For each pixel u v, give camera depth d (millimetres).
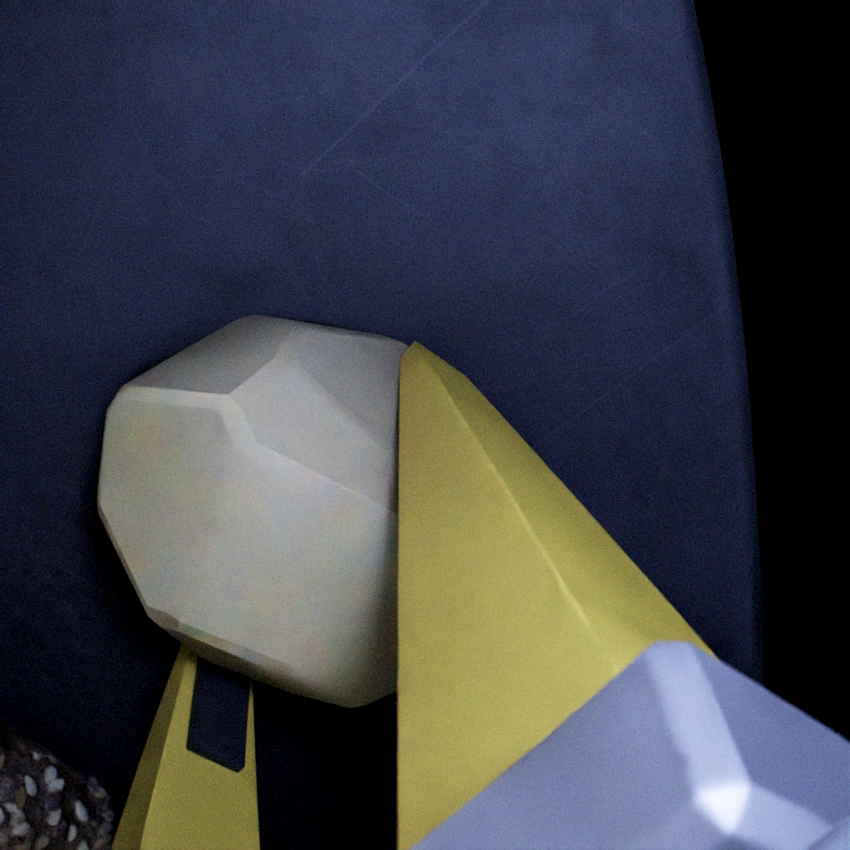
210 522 105
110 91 110
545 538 68
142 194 118
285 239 123
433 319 131
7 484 139
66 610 152
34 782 153
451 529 80
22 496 140
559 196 123
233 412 103
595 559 74
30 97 109
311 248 124
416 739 63
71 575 149
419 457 97
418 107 116
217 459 104
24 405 132
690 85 116
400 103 115
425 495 90
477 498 79
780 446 1185
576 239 127
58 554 146
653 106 117
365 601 109
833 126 967
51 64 107
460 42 112
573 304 132
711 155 122
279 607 108
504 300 131
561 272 129
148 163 116
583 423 142
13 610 152
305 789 180
